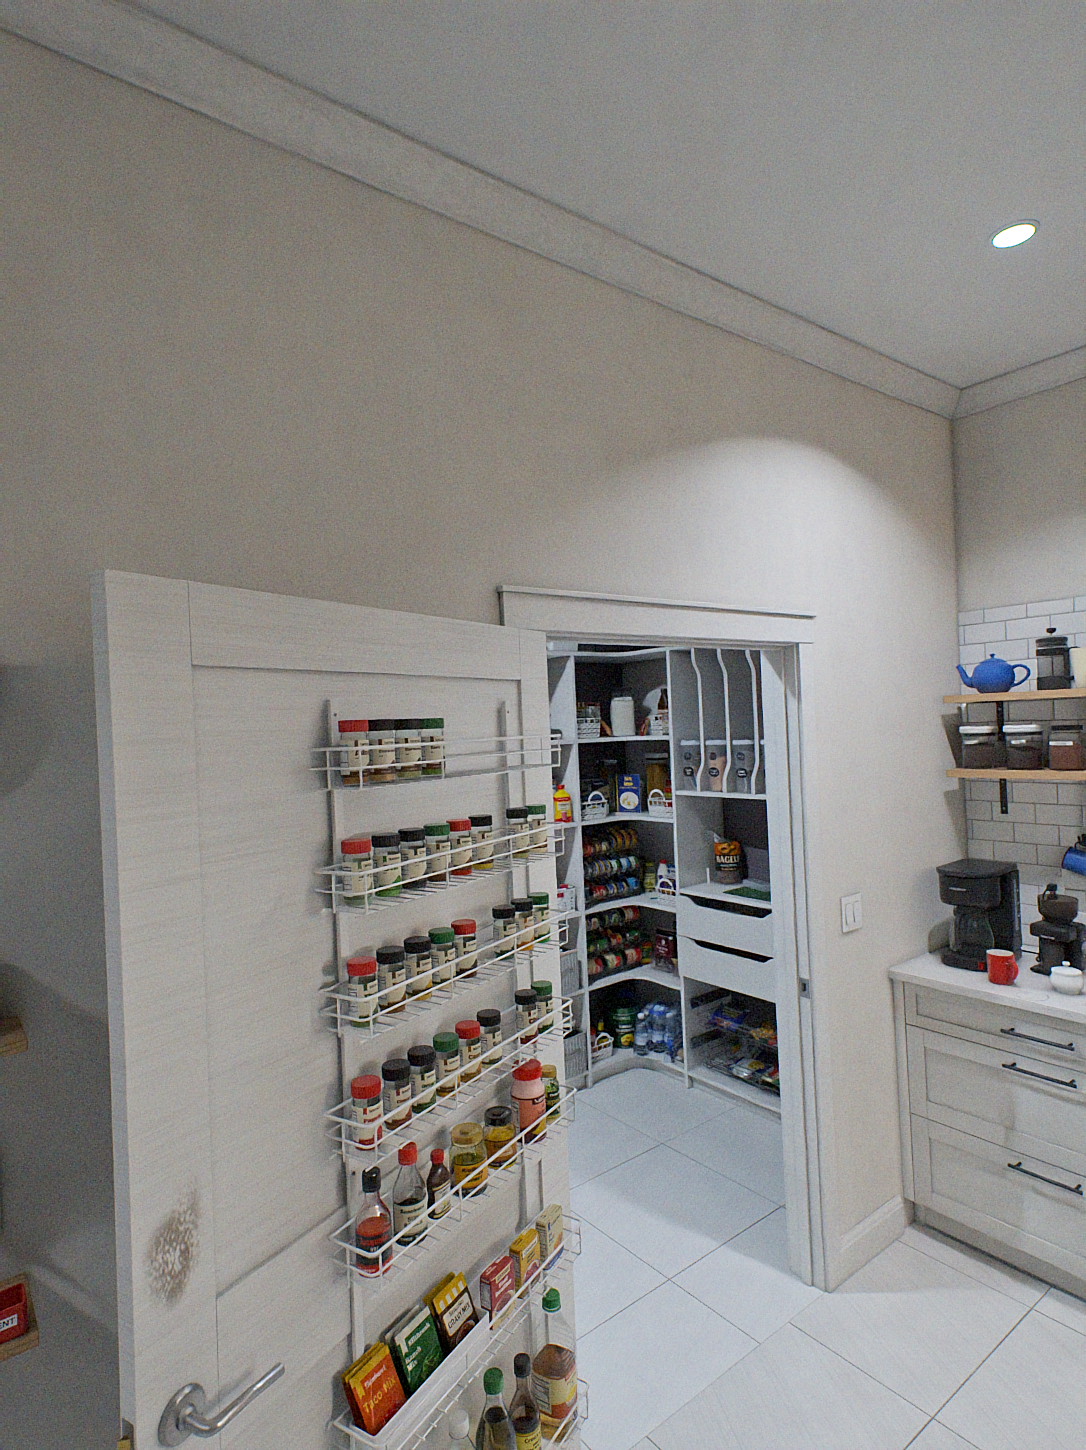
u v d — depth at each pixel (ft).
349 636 4.495
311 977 4.224
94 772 4.499
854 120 5.612
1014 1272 8.711
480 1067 4.931
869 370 9.264
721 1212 9.902
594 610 6.706
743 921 12.086
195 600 3.694
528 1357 5.326
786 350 8.455
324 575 5.340
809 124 5.626
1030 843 10.087
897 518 9.796
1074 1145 8.089
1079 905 9.693
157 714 3.518
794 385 8.580
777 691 8.616
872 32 4.913
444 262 5.968
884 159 6.017
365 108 5.305
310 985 4.217
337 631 4.421
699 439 7.643
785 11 4.737
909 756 9.840
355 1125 4.047
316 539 5.313
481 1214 5.371
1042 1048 8.251
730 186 6.223
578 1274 8.907
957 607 10.665
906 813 9.765
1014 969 8.600
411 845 4.910
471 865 4.923
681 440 7.490
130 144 4.702
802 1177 8.604
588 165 5.919
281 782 4.102
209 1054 3.711
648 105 5.382
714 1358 7.691
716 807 13.785
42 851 4.343
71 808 4.429
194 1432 3.428
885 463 9.655
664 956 14.042
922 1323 8.038
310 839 4.248
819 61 5.101
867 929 9.186
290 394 5.232
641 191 6.230
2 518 4.273
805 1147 8.590
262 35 4.744
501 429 6.245
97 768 4.509
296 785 4.182
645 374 7.221
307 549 5.274
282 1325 3.974
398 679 4.863
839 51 5.035
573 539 6.663
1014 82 5.364
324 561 5.343
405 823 4.871
